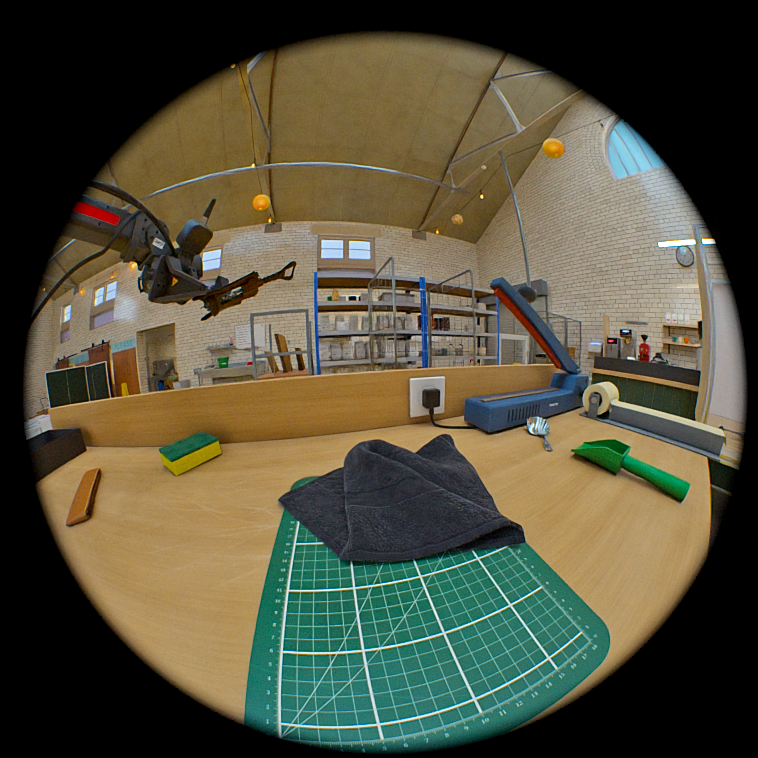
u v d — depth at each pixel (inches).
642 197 43.27
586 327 131.46
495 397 17.13
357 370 99.40
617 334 105.12
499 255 209.24
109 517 4.08
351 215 186.86
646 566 2.33
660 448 7.95
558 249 136.89
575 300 136.13
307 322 78.62
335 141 105.94
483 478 10.12
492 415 15.00
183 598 2.90
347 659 2.55
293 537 6.56
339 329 86.87
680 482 3.70
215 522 6.60
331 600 4.24
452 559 5.57
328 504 8.42
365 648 2.88
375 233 205.10
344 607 4.05
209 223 140.78
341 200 167.29
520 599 3.59
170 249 7.25
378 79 53.14
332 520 7.46
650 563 2.31
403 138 110.03
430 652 2.69
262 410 15.07
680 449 6.62
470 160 129.63
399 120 92.40
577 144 62.97
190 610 2.65
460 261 240.10
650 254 59.95
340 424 17.07
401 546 5.96
